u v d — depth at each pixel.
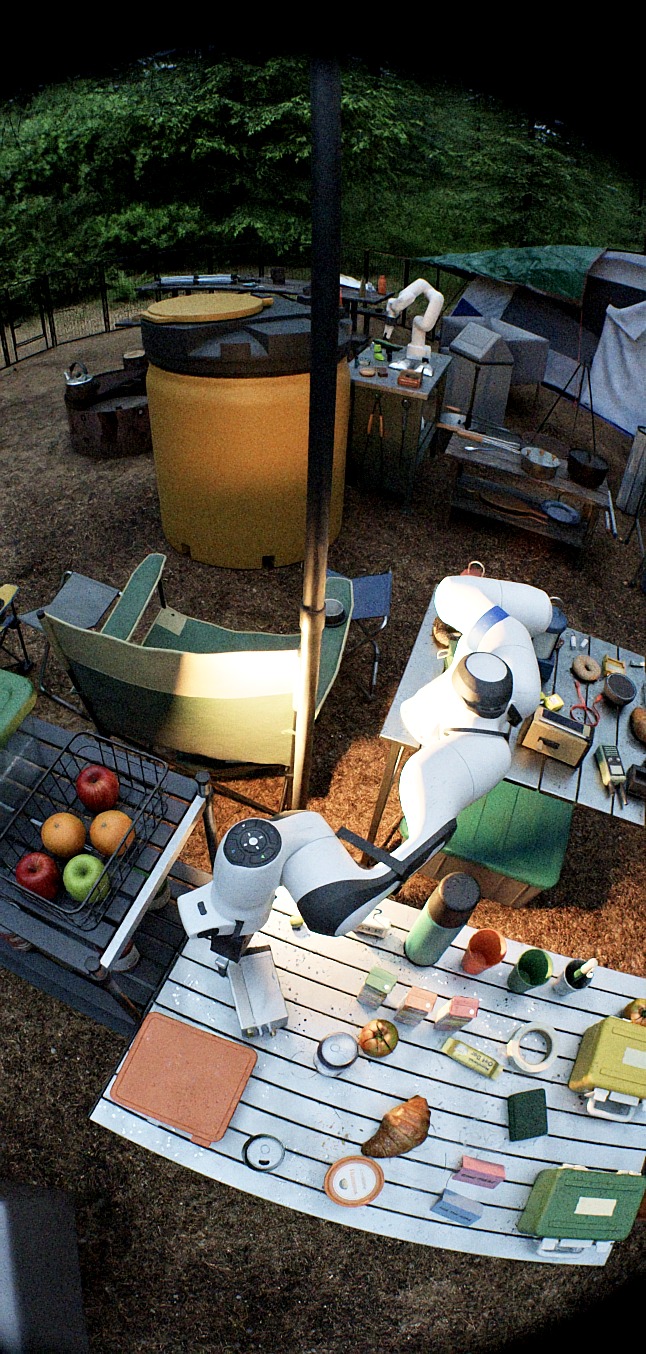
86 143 6.461
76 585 2.286
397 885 0.809
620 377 4.304
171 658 1.355
